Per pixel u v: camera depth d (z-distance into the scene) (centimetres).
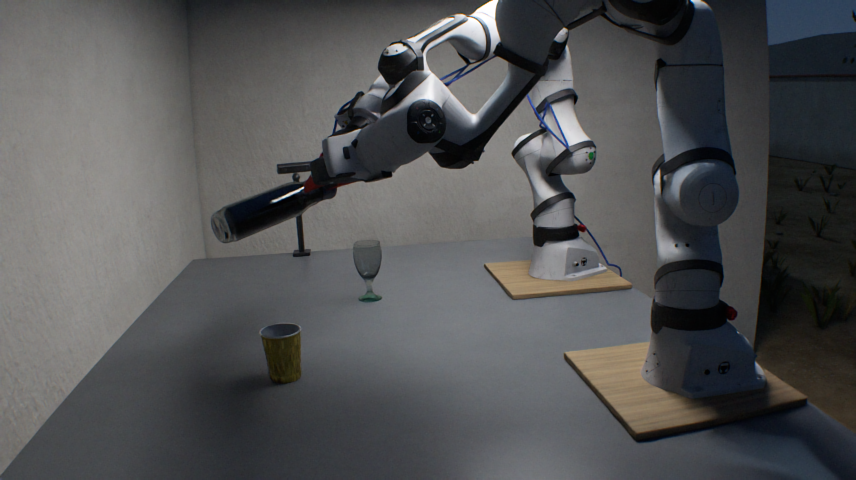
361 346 128.8
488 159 281.4
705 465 77.6
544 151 160.6
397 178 278.1
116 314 160.0
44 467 80.4
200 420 97.6
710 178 84.0
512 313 145.0
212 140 264.3
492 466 82.7
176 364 121.0
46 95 121.5
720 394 94.5
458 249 211.4
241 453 87.6
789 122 1417.0
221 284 179.7
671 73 89.6
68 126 133.8
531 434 90.6
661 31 88.9
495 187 284.5
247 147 266.9
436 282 173.4
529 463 82.8
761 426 85.5
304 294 167.0
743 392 94.4
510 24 92.8
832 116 1250.6
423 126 92.1
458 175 281.2
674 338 97.2
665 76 90.7
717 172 84.2
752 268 311.4
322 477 81.4
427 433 92.6
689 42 86.8
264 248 277.1
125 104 175.0
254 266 199.8
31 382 108.0
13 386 100.6
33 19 113.0
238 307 157.5
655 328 100.5
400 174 277.9
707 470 76.4
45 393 113.4
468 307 150.9
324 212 277.2
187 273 194.0
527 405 99.8
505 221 288.4
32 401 107.2
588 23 273.7
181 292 172.6
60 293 126.0
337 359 122.4
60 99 129.0
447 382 110.2
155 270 198.7
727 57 285.2
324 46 262.0
